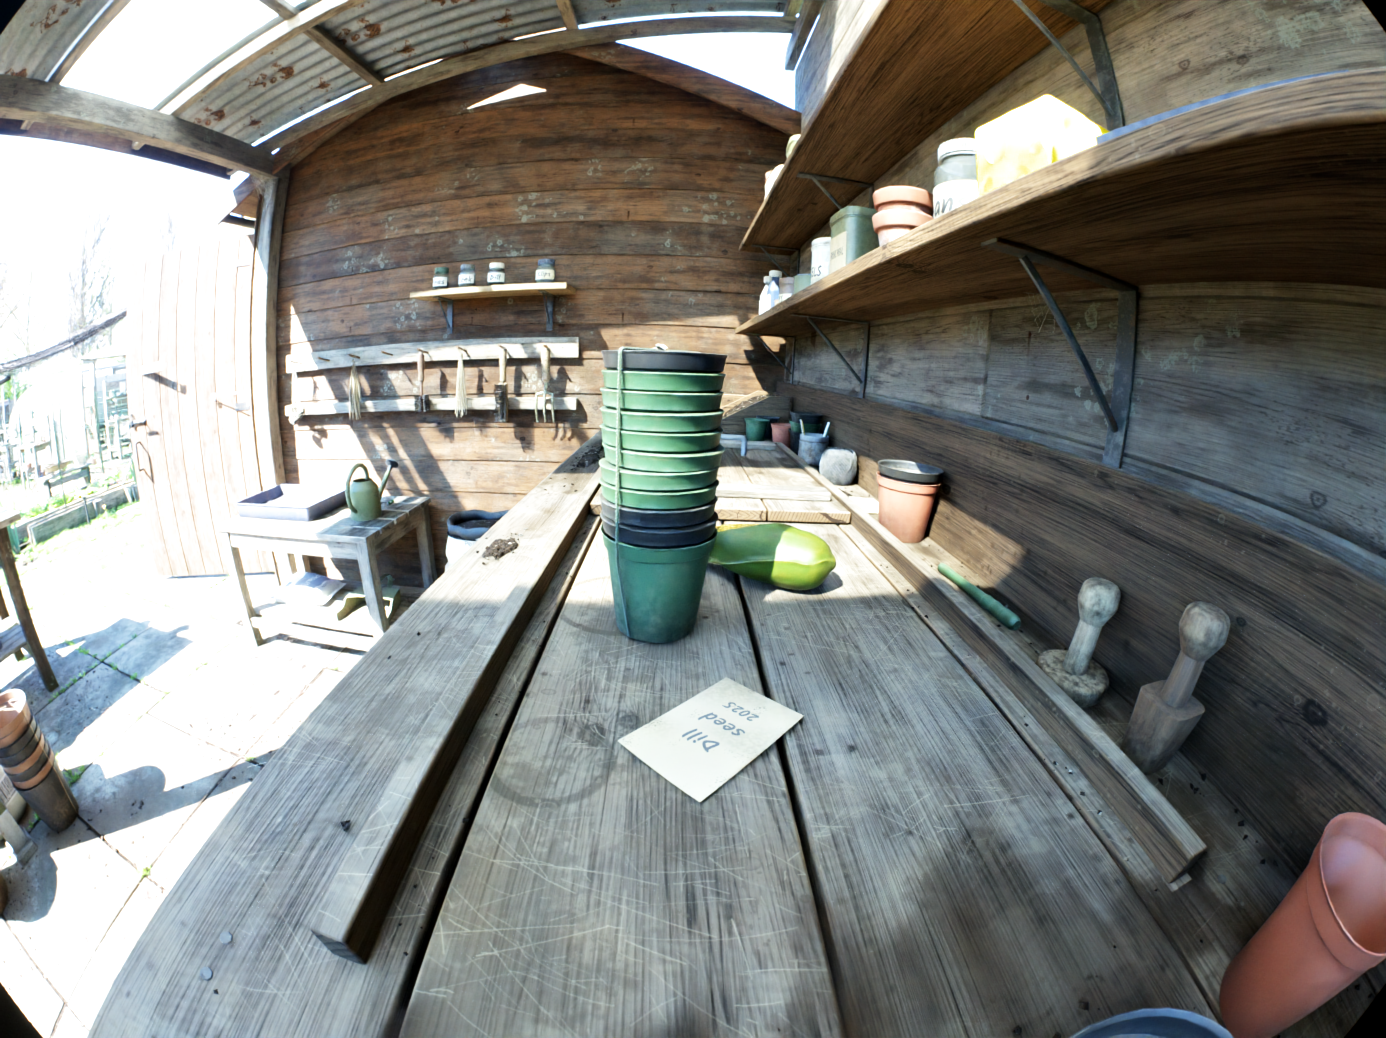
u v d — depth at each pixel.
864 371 1.032
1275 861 0.098
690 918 0.169
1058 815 0.203
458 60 1.296
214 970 0.076
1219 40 0.106
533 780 0.244
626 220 1.718
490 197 1.664
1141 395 0.325
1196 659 0.196
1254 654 0.178
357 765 0.226
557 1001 0.124
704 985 0.137
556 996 0.126
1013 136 0.273
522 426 1.931
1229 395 0.227
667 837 0.214
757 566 0.487
